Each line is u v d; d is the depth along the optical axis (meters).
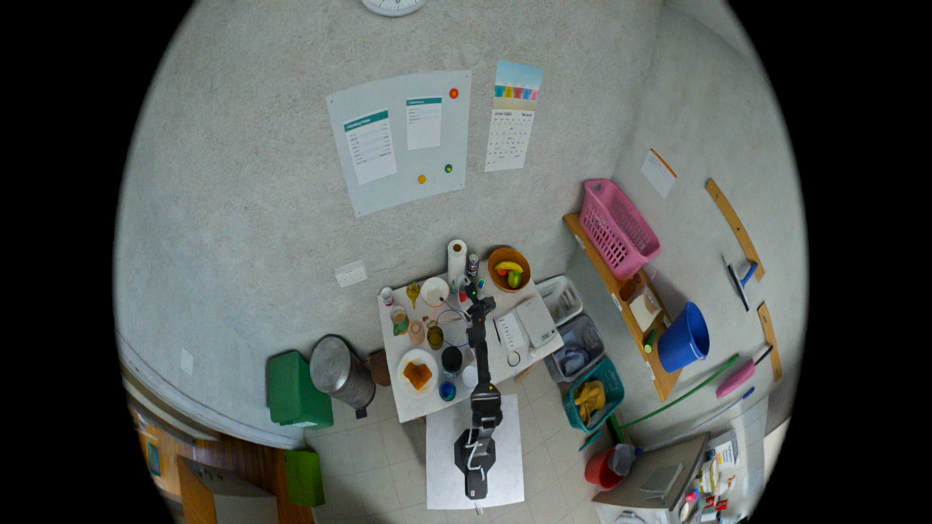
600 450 1.329
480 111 0.689
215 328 0.636
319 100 0.451
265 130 0.406
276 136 0.441
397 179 0.751
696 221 0.672
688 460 0.552
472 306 0.965
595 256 1.143
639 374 1.238
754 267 0.285
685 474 0.490
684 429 0.758
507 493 0.782
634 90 0.747
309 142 0.519
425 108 0.607
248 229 0.563
